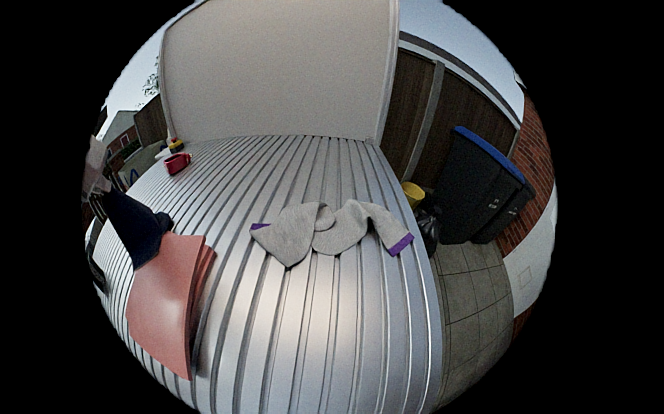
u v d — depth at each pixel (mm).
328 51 331
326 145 507
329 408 56
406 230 249
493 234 921
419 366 84
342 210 280
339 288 180
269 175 367
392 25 193
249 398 55
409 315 145
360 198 310
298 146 503
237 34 249
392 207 295
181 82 349
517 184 414
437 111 938
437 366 73
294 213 255
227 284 168
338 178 380
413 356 99
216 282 172
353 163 420
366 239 238
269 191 314
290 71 394
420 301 156
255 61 355
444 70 623
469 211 791
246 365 93
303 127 560
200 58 288
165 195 292
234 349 105
